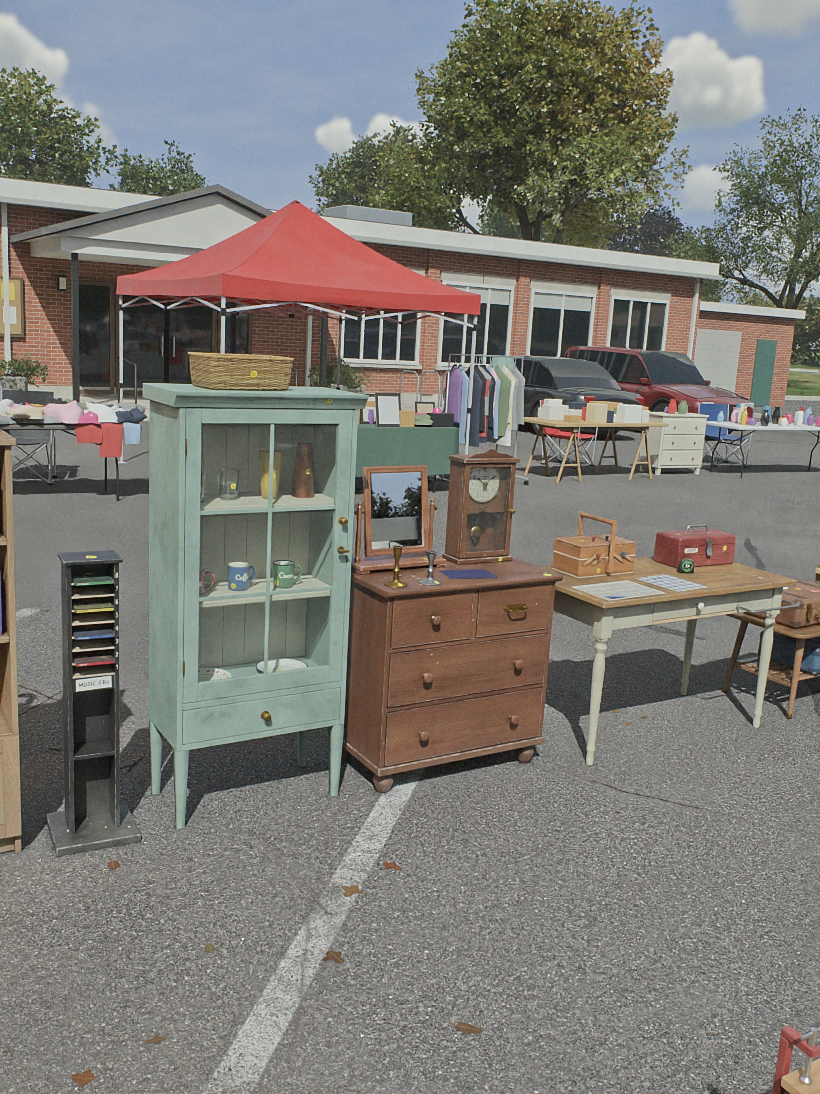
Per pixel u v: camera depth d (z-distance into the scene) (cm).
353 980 283.0
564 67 3385.5
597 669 425.9
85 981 276.0
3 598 330.0
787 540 982.9
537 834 372.3
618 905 328.4
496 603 403.8
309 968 287.1
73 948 290.0
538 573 417.6
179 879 328.7
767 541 971.7
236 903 317.0
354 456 366.3
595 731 432.6
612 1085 248.7
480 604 399.7
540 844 365.0
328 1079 245.3
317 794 393.8
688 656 525.4
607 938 309.9
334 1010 270.1
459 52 3712.5
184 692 350.7
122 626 591.2
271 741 441.1
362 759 400.9
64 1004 266.3
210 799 384.7
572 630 636.2
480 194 3743.7
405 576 399.4
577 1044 262.5
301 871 337.8
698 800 407.9
